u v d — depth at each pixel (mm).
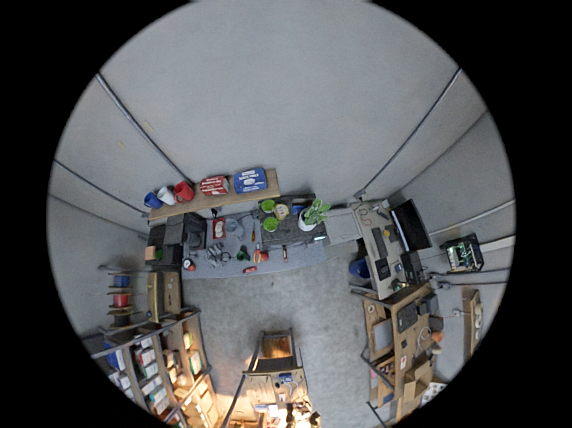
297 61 218
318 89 306
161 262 835
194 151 454
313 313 1476
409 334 602
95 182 312
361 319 1384
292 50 187
